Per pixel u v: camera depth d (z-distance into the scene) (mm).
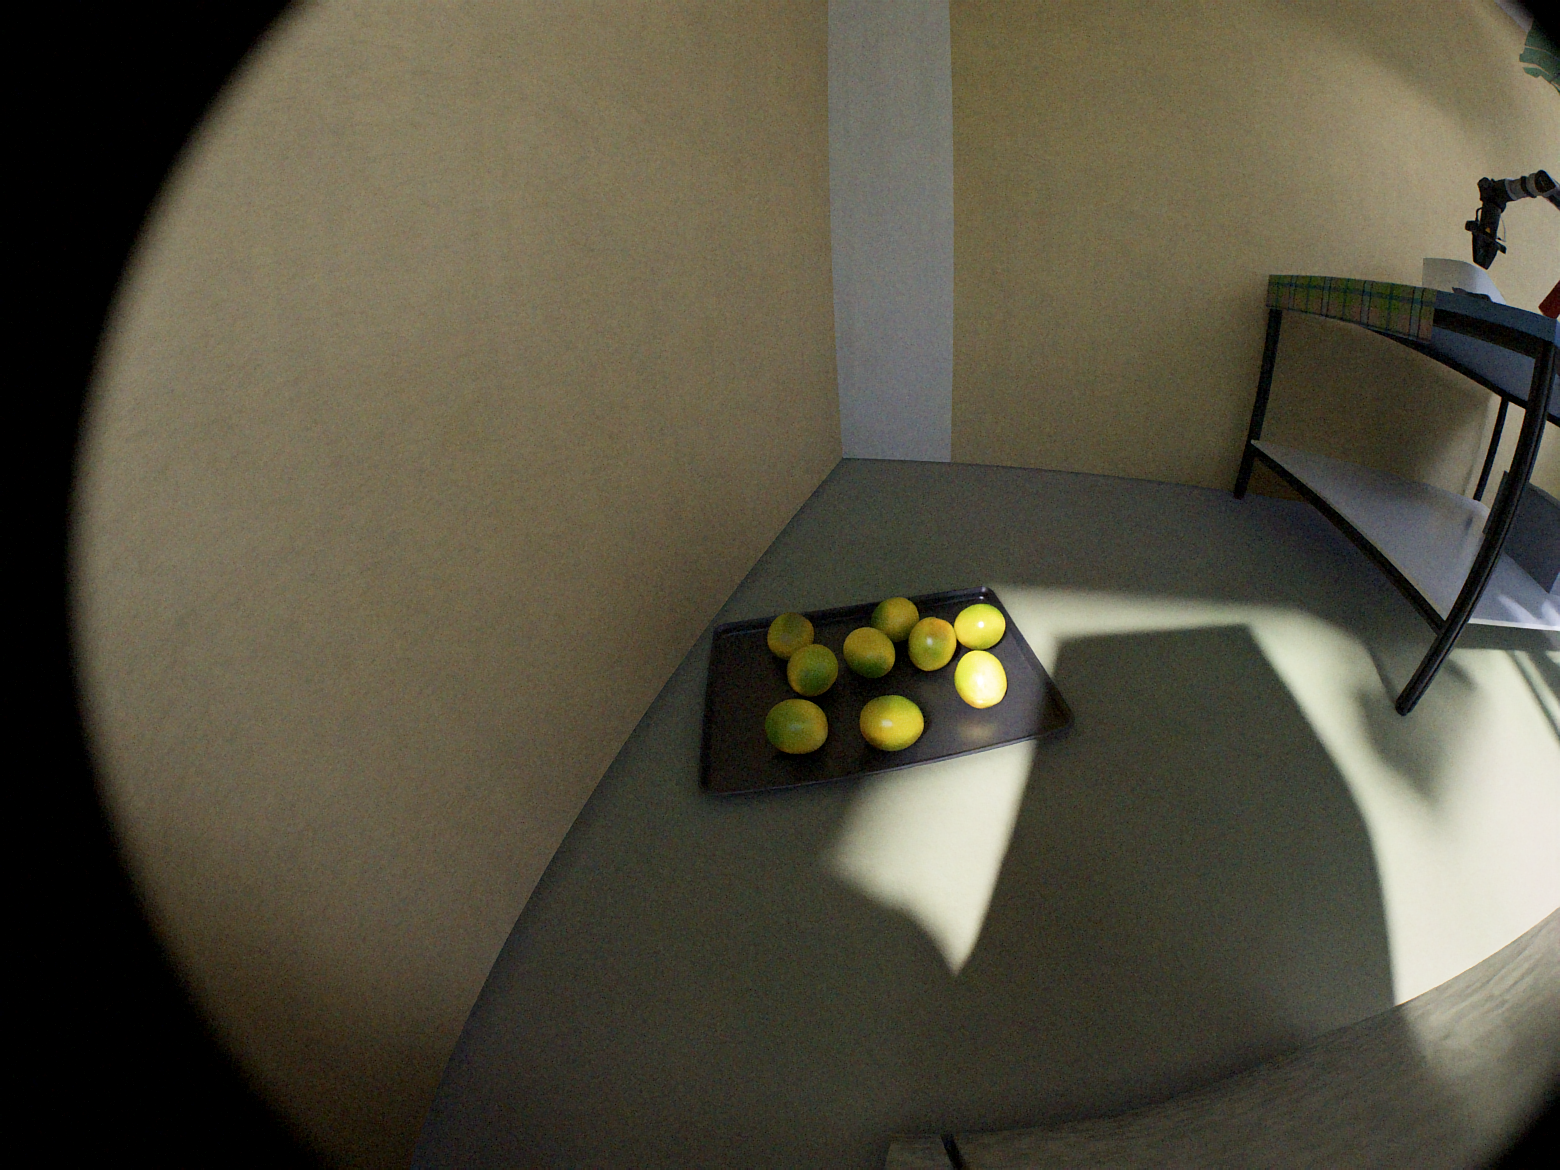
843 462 1595
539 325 393
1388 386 1054
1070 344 1301
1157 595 921
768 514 1095
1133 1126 155
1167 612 871
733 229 736
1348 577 958
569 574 508
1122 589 943
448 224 231
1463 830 329
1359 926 302
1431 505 905
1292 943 323
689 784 570
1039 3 684
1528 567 558
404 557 276
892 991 360
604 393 527
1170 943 369
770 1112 239
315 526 179
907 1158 147
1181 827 493
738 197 720
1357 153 655
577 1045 252
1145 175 962
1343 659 707
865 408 1528
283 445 136
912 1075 282
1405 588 594
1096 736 634
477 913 302
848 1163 199
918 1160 142
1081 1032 305
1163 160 919
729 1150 195
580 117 318
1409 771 461
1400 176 620
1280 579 959
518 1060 209
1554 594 461
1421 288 431
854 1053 302
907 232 1197
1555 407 429
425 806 275
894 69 895
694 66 452
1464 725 488
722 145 615
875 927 422
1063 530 1164
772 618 849
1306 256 941
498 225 289
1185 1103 174
